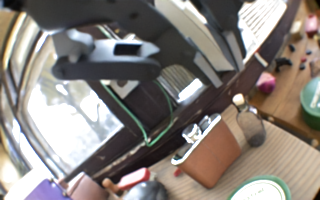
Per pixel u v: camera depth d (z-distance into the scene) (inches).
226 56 2.77
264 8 6.85
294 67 7.92
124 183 10.78
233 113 10.14
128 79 2.33
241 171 4.94
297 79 6.84
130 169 16.96
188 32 12.35
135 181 9.93
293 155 2.47
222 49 2.62
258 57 12.29
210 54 12.20
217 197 4.66
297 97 6.08
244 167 4.99
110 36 14.21
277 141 4.06
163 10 12.08
